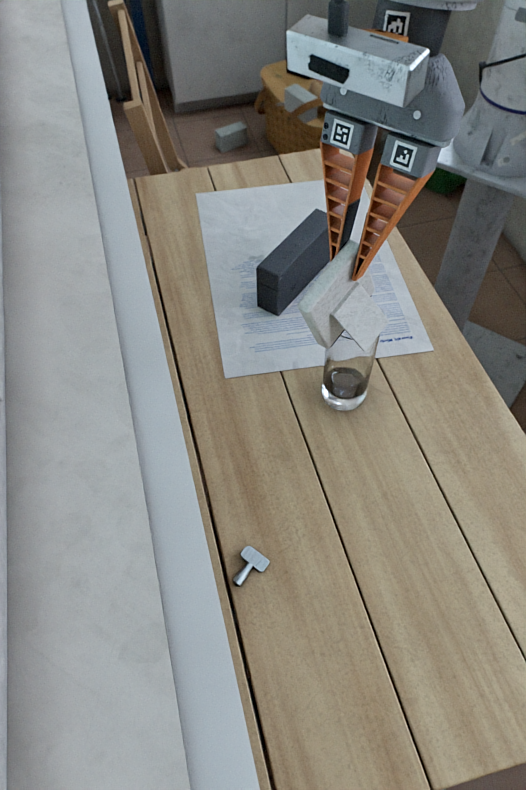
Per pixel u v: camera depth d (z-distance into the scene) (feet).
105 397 2.193
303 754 1.844
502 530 2.261
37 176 2.993
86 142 3.217
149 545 1.857
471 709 1.913
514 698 1.931
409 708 1.915
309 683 1.958
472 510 2.309
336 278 1.751
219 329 2.869
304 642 2.031
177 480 2.029
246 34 7.873
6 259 2.637
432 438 2.501
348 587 2.138
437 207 7.332
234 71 8.195
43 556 1.842
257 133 8.331
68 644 1.691
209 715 1.613
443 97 1.395
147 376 2.291
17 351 2.327
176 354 2.785
